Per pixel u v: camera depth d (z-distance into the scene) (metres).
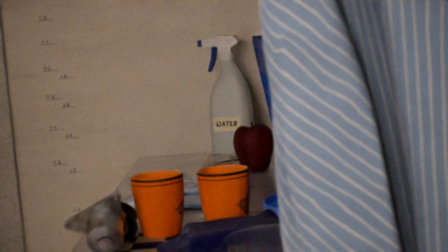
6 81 2.331
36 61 2.338
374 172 0.723
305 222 0.731
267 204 1.516
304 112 0.726
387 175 0.723
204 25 2.317
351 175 0.726
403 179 0.747
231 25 2.315
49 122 2.353
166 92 2.337
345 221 0.729
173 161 2.196
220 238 1.268
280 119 0.730
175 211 1.459
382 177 0.723
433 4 0.709
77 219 1.397
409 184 0.748
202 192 1.465
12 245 2.373
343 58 0.714
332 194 0.727
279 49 0.721
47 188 2.371
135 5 2.316
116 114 2.347
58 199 2.374
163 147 2.352
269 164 1.974
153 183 1.443
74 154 2.360
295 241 0.753
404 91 0.720
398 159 0.745
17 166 2.368
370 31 0.740
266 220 1.367
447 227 0.724
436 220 0.725
